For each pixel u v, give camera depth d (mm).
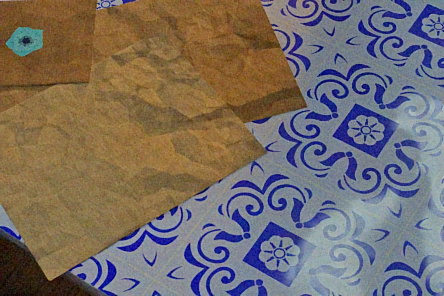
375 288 912
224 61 1092
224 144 1020
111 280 926
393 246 940
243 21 1130
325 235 950
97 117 1047
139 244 950
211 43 1110
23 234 959
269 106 1050
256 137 1026
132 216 969
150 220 965
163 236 955
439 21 1122
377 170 995
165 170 1002
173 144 1022
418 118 1035
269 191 984
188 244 948
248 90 1065
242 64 1089
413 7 1137
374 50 1097
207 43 1110
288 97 1057
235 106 1052
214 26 1126
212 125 1035
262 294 912
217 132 1030
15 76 1086
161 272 930
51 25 1134
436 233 947
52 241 954
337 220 960
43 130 1038
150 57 1098
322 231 953
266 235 952
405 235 947
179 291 917
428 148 1011
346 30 1118
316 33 1116
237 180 993
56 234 959
